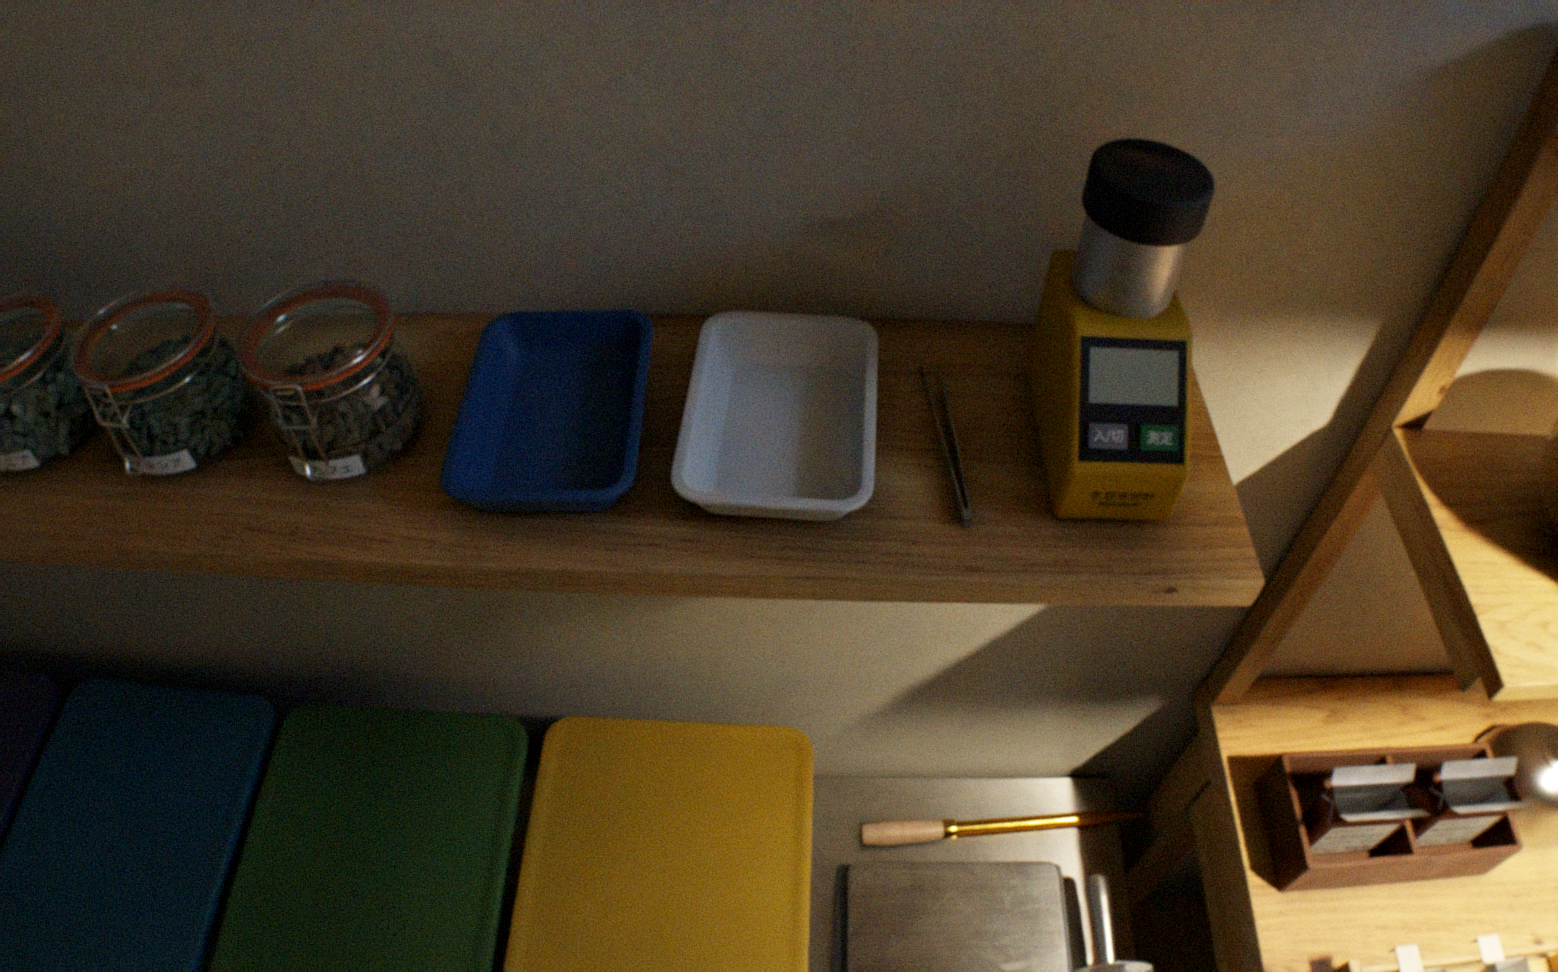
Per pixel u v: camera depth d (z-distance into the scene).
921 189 0.613
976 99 0.564
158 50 0.540
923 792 1.223
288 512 0.578
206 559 0.562
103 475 0.597
